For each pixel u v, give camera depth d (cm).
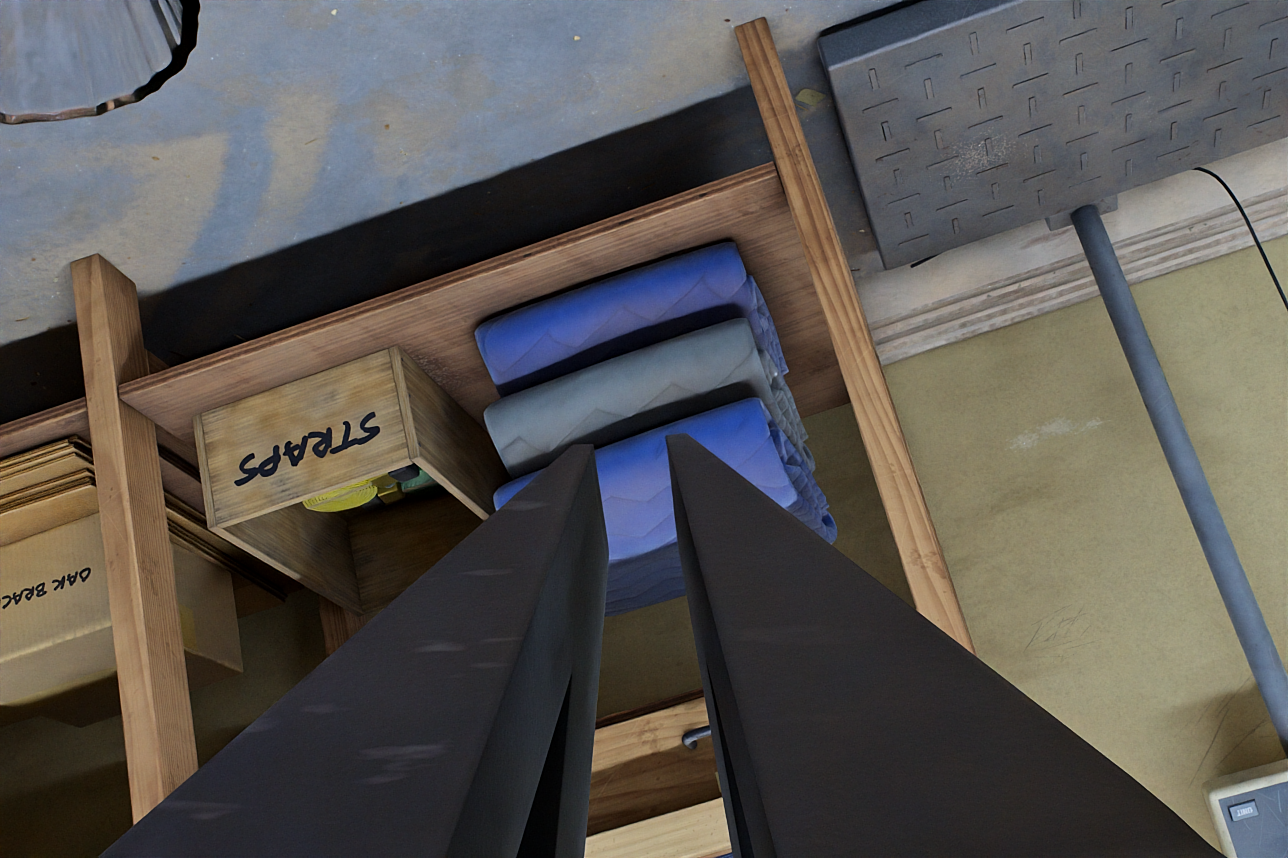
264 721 9.5
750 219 199.0
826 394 248.3
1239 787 210.6
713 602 10.2
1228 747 228.7
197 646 225.1
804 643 9.7
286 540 222.9
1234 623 223.6
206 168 200.1
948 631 168.5
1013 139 224.1
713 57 203.5
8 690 220.6
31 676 218.2
